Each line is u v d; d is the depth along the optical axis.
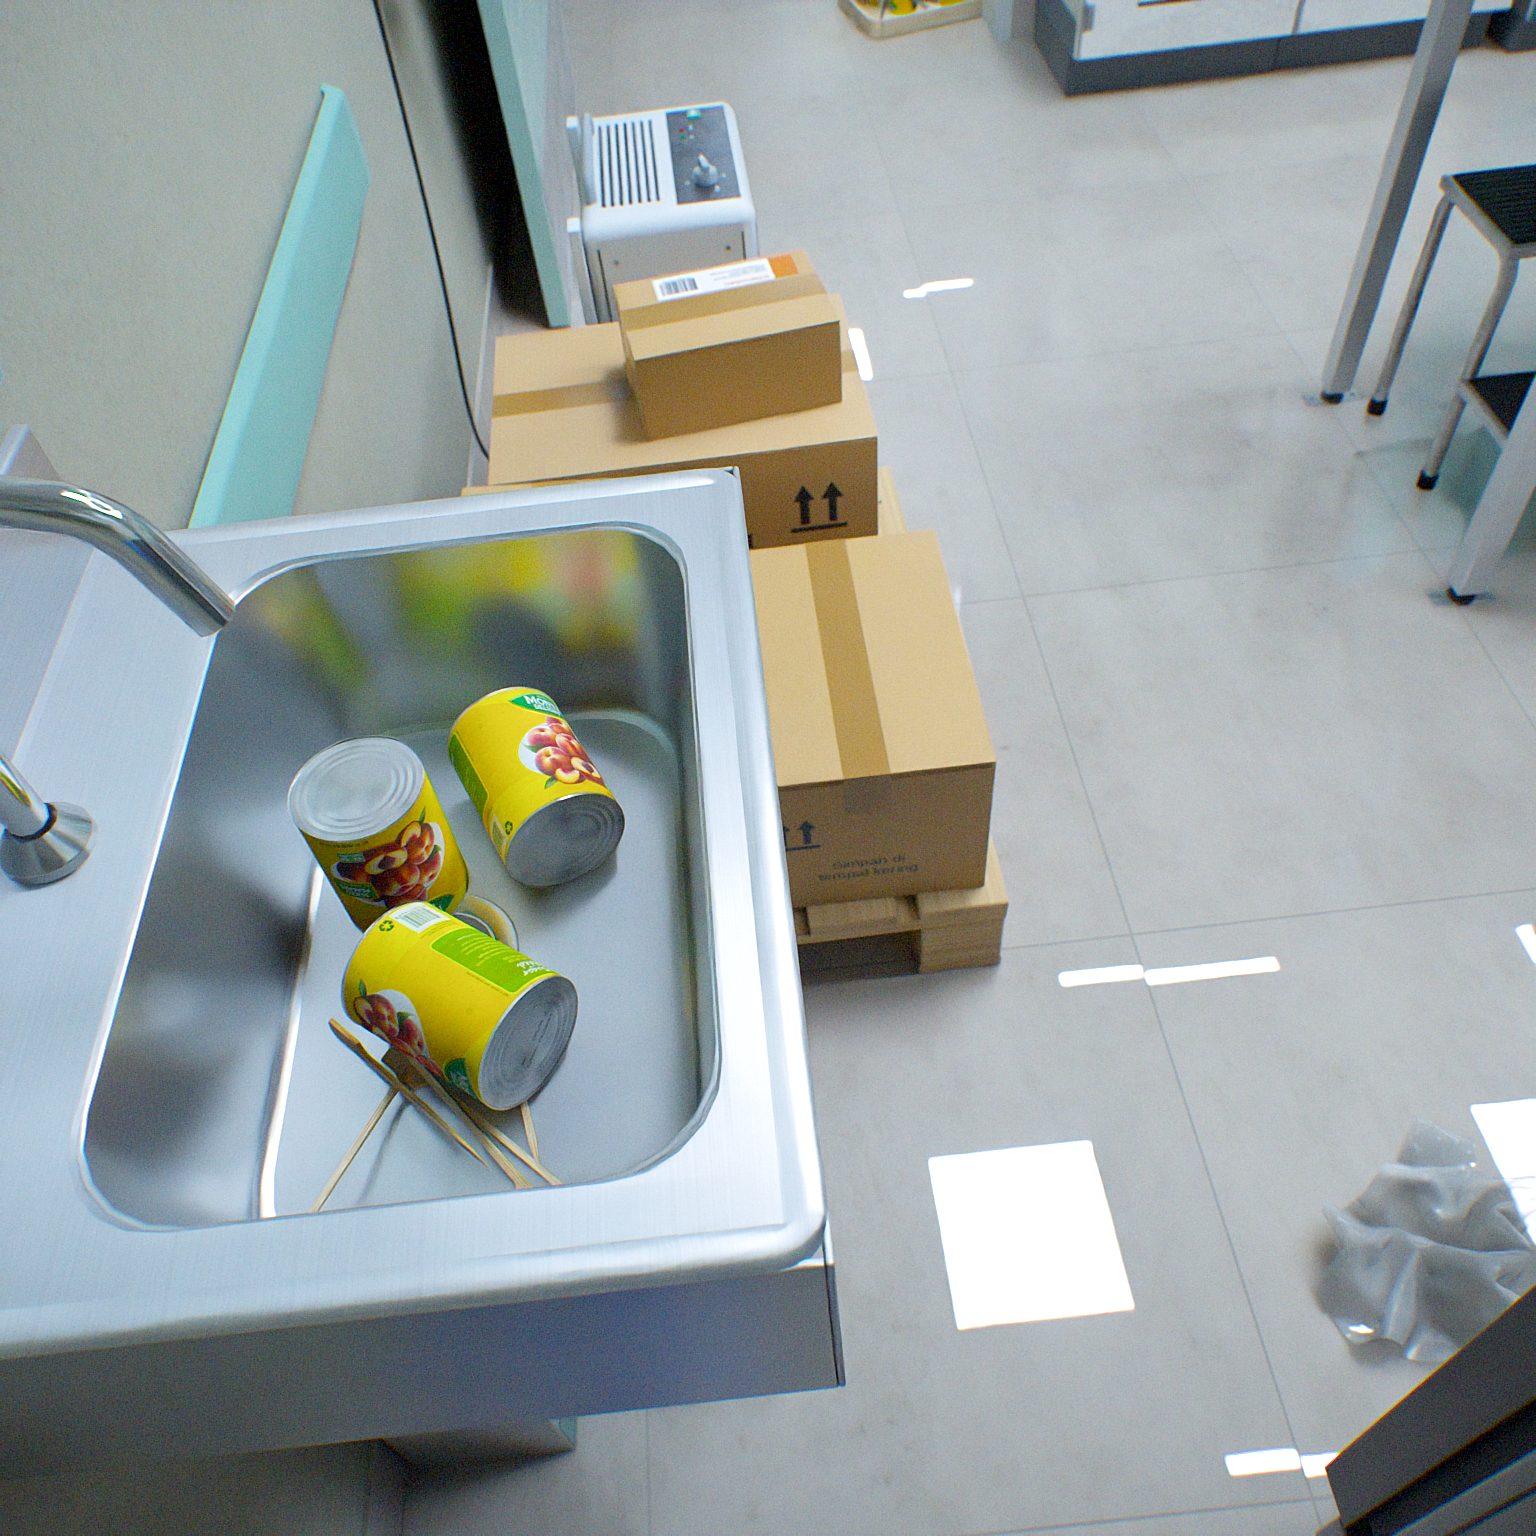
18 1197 0.531
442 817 0.749
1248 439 2.125
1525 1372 0.740
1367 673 1.776
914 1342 1.266
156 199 1.005
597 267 1.689
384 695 0.855
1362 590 1.880
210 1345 0.499
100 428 0.873
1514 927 1.506
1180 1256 1.298
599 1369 0.564
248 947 0.714
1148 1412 1.209
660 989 0.733
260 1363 0.520
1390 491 2.014
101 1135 0.562
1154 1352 1.243
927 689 1.344
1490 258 2.411
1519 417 1.635
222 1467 0.877
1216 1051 1.437
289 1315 0.490
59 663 0.740
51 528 0.491
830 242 2.646
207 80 1.141
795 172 2.855
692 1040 0.709
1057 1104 1.412
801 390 1.522
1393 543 1.938
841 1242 1.335
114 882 0.634
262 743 0.777
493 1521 1.195
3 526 0.490
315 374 1.280
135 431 0.925
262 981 0.722
